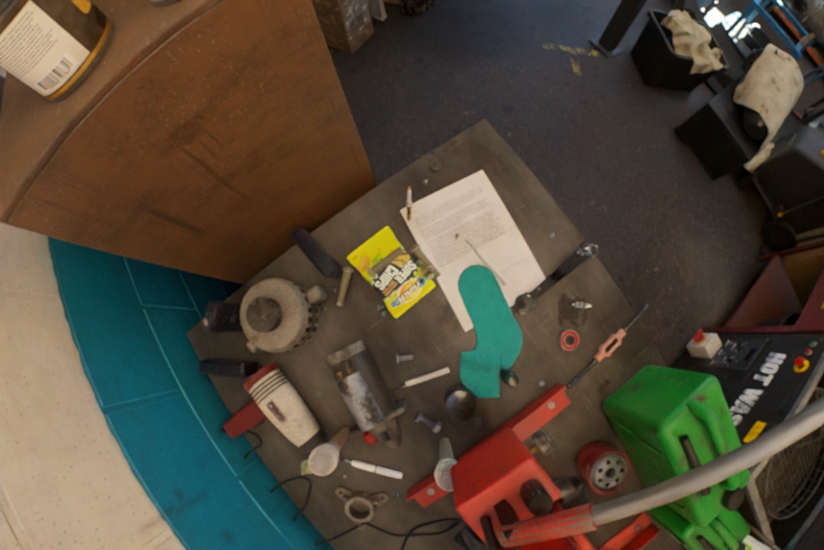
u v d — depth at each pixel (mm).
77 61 181
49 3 122
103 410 386
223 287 1094
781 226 1399
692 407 449
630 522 636
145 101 254
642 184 1616
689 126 1563
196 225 487
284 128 448
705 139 1514
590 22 1773
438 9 1765
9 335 264
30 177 195
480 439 674
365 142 1633
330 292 714
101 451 334
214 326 586
